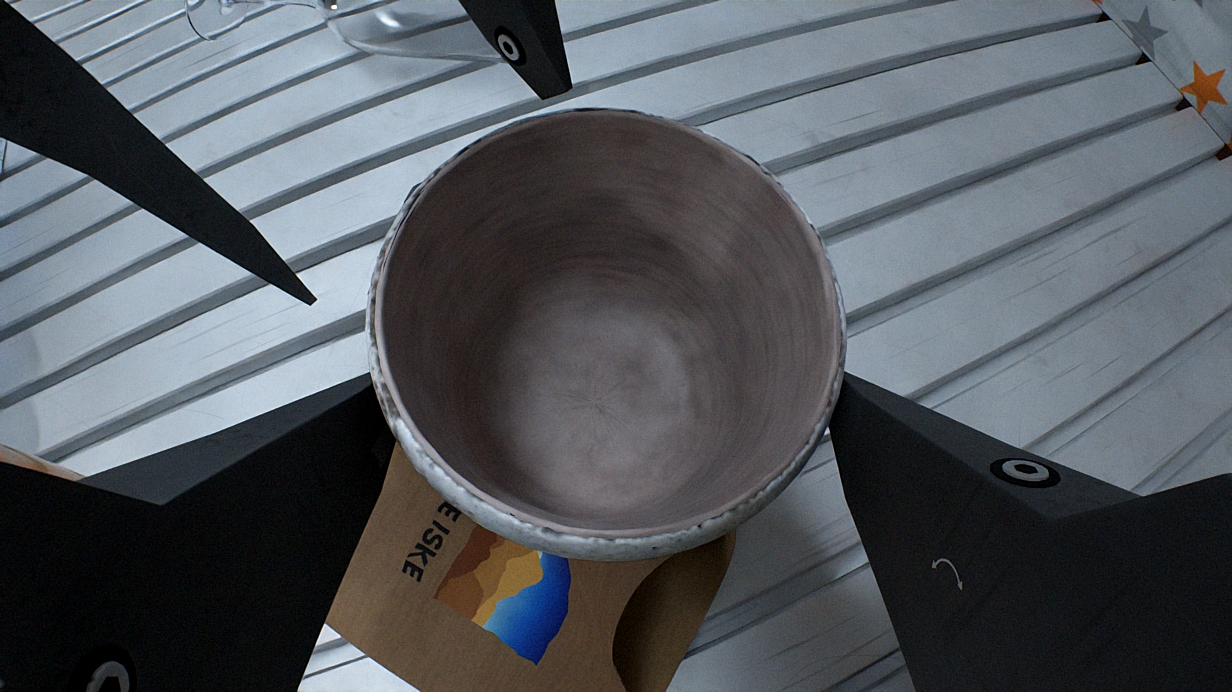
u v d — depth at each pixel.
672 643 0.235
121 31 0.389
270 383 0.277
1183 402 0.273
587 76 0.351
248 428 0.079
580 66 0.354
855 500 0.100
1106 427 0.269
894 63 0.367
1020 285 0.299
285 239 0.309
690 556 0.234
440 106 0.343
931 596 0.078
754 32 0.367
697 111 0.341
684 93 0.345
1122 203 0.337
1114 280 0.301
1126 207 0.322
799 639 0.236
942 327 0.289
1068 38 0.380
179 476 0.063
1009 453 0.074
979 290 0.297
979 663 0.067
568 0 0.378
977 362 0.284
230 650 0.066
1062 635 0.054
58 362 0.281
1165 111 0.372
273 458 0.075
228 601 0.066
